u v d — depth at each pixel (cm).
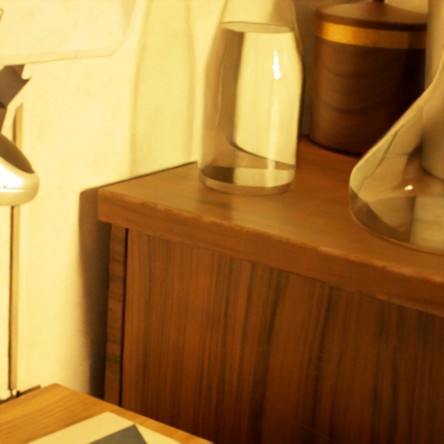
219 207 112.0
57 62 111.0
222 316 112.6
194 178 121.1
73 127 114.4
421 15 136.5
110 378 121.2
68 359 119.9
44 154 111.8
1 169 60.8
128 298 118.5
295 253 104.2
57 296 116.9
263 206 113.3
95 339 122.7
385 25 131.4
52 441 102.8
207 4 127.6
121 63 118.3
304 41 144.2
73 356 120.4
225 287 111.9
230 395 113.5
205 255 112.6
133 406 120.4
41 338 116.1
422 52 134.0
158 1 121.0
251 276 110.1
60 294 117.2
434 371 101.3
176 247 114.3
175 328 115.9
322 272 103.0
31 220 112.0
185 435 107.2
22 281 110.7
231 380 113.2
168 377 117.3
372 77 132.9
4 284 110.6
